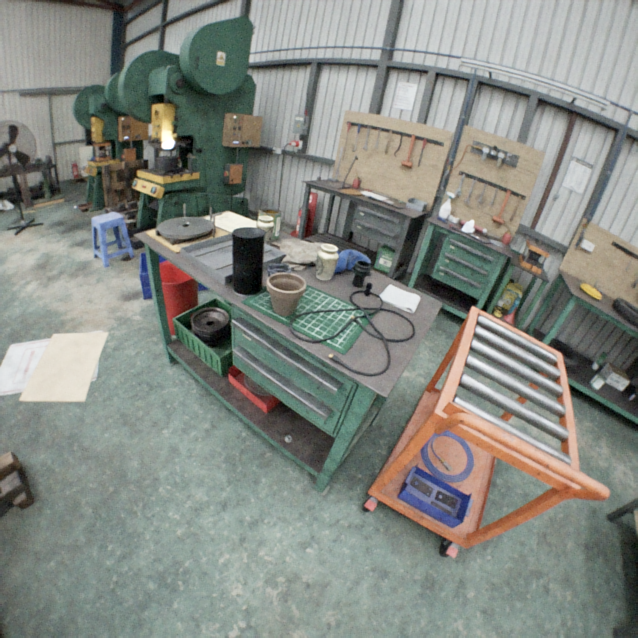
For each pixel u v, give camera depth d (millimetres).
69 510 798
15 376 1204
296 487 1178
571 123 1601
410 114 2467
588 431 1606
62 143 4786
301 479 1216
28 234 2754
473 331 1068
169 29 3625
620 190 1588
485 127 2118
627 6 870
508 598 748
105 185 3398
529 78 1428
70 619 478
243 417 1281
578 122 1590
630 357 1959
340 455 929
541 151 1836
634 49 1013
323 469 1046
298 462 1156
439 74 2082
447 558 933
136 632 530
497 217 2299
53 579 560
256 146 3274
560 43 1357
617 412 1805
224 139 2962
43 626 419
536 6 1290
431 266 3064
